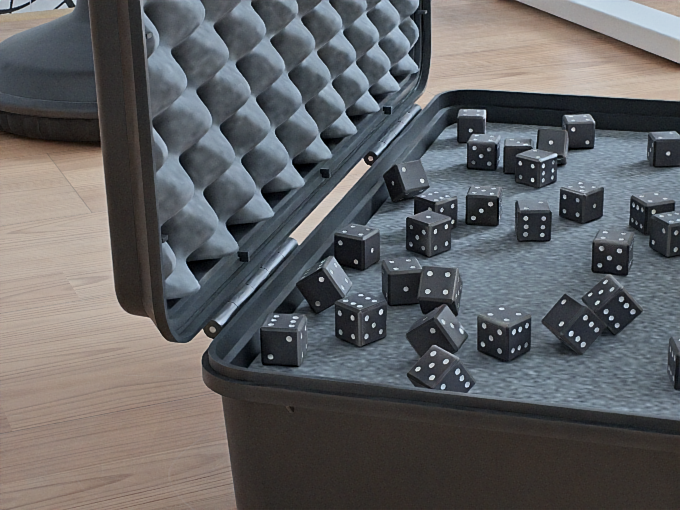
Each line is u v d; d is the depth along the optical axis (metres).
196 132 0.705
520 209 0.875
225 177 0.765
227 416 0.699
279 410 0.682
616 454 0.641
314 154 0.894
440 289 0.769
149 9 0.678
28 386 1.010
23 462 0.913
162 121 0.699
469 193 0.903
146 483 0.886
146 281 0.673
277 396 0.670
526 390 0.700
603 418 0.632
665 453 0.634
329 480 0.689
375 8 1.013
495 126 1.100
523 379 0.711
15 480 0.893
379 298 0.754
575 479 0.652
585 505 0.655
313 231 0.839
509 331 0.723
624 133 1.077
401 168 0.938
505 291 0.811
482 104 1.113
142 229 0.664
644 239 0.880
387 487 0.682
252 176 0.815
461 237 0.889
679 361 0.690
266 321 0.730
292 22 0.849
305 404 0.667
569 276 0.829
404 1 1.065
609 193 0.957
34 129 1.510
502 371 0.720
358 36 0.970
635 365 0.723
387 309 0.792
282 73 0.807
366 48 0.975
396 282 0.789
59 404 0.984
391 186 0.945
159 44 0.683
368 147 0.973
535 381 0.709
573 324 0.726
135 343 1.071
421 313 0.786
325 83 0.882
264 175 0.817
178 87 0.674
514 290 0.812
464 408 0.647
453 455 0.665
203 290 0.735
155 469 0.902
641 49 1.849
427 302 0.770
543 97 1.098
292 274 0.803
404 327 0.770
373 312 0.746
